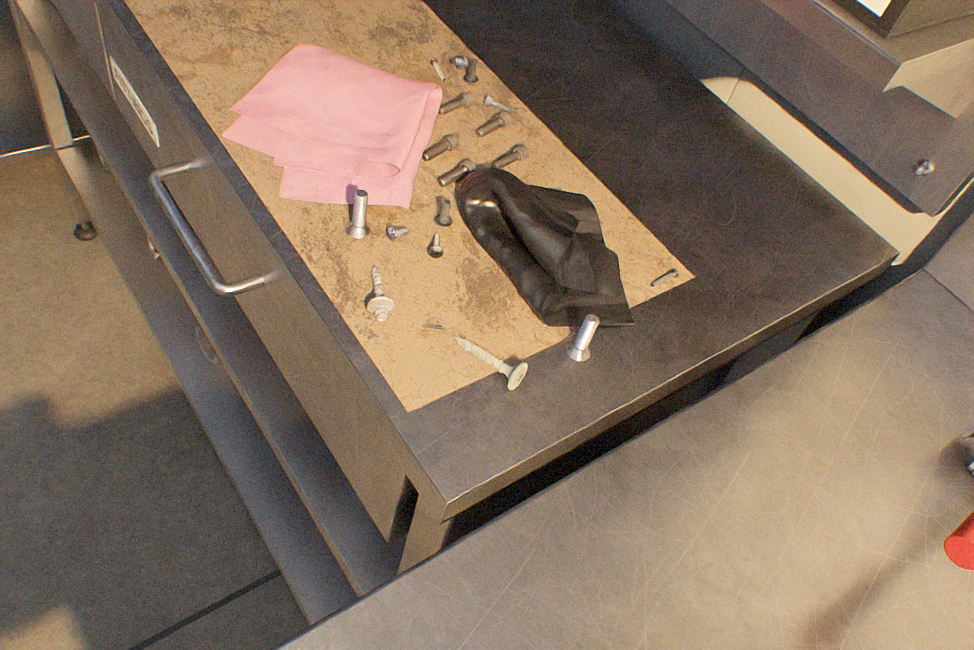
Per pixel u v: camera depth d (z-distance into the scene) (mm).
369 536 787
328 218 572
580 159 672
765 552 474
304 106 635
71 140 1463
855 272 651
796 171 723
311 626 399
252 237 580
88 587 1233
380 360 504
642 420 940
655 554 459
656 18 834
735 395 545
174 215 631
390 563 775
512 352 529
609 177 665
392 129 621
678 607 442
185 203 731
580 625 425
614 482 484
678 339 567
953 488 532
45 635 1181
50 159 1763
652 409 953
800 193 704
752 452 518
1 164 1515
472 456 476
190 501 1348
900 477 529
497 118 672
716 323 584
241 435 1179
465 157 643
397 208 592
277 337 637
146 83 690
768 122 768
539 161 659
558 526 458
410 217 589
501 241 571
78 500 1313
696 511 482
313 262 544
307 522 1116
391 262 558
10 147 1520
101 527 1293
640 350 553
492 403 502
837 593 467
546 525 457
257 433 1186
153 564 1273
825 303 652
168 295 1308
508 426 494
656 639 428
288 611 1269
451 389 501
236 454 1158
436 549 534
